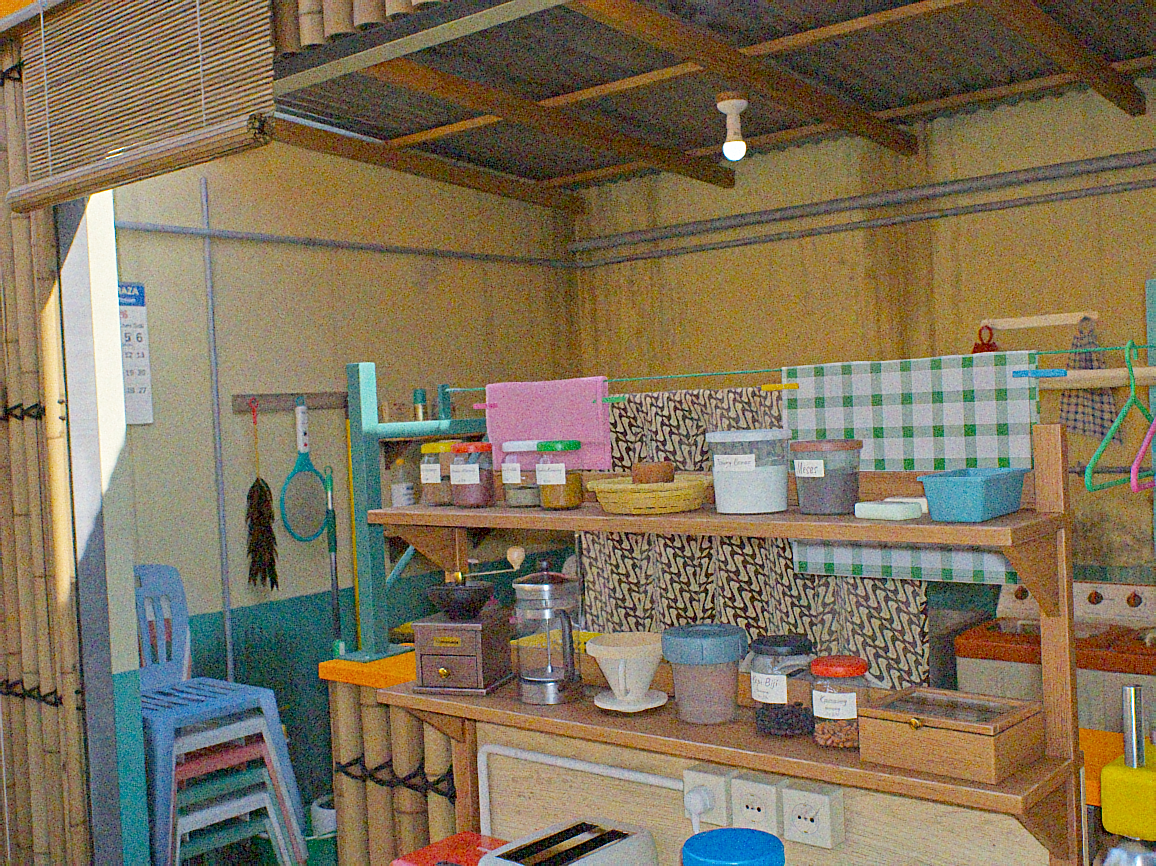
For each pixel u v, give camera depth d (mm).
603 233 5439
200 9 2479
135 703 3162
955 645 3949
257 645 4196
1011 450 1815
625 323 5386
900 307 4566
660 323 5266
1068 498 1413
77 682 3050
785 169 4844
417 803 2250
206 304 4072
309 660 4360
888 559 1962
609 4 3117
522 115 4021
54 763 3102
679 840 1799
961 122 4384
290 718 4293
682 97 4168
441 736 2202
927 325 4503
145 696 3688
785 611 2467
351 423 2407
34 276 3042
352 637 4510
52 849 3116
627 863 1686
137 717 3166
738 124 3573
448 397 2584
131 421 3845
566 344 5467
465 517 1786
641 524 1583
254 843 4170
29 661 3155
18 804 3227
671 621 2643
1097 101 4086
